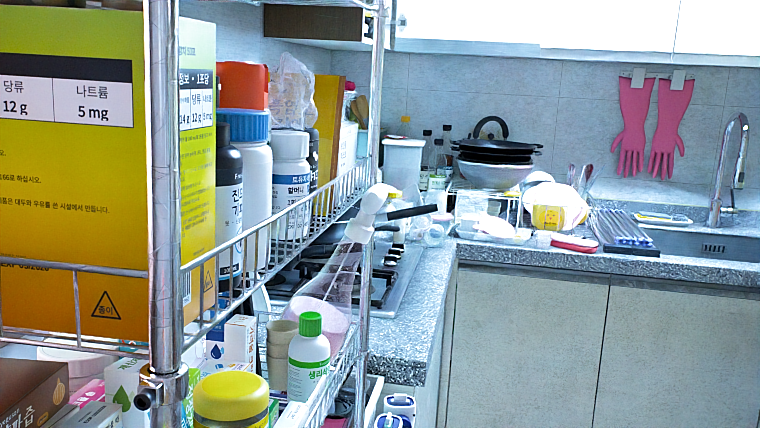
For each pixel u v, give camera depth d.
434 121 2.723
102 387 0.538
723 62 2.213
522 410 2.196
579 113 2.619
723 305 2.020
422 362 1.222
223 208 0.428
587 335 2.110
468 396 2.219
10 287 0.365
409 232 2.210
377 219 1.843
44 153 0.346
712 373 2.064
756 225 2.579
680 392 2.093
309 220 0.579
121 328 0.358
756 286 1.973
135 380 0.475
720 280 1.988
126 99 0.332
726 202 2.588
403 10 2.319
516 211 2.657
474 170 2.275
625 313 2.075
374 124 0.836
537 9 2.242
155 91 0.293
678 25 2.216
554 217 2.204
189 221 0.374
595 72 2.580
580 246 2.122
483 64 2.647
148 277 0.313
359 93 2.755
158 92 0.293
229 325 0.695
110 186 0.343
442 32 2.310
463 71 2.665
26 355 1.050
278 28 1.923
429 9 2.303
